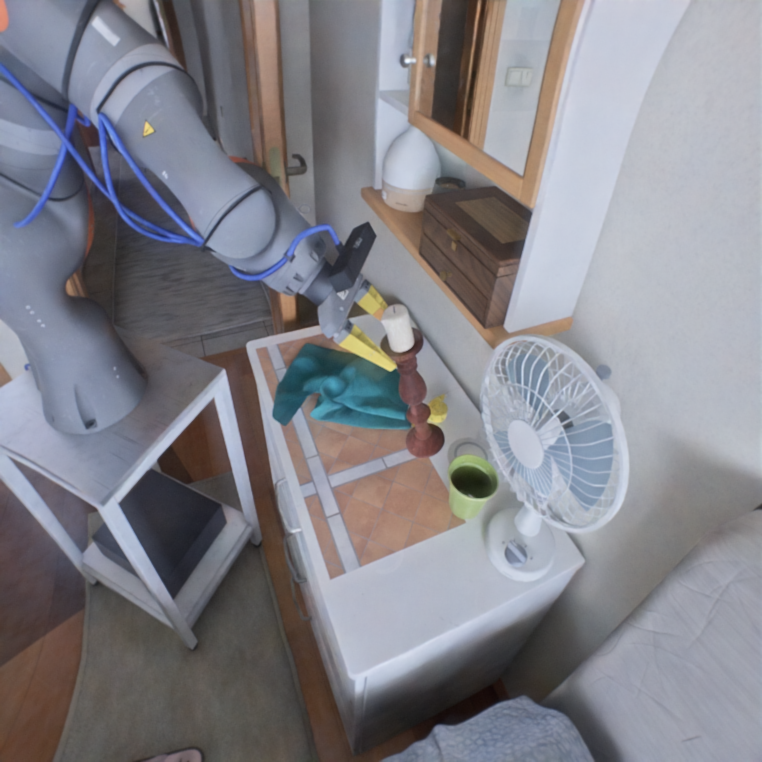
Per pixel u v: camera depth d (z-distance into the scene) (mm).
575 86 488
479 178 883
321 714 1262
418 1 685
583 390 622
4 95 601
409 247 898
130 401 998
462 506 832
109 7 522
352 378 1068
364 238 654
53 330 817
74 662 1320
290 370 1094
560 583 851
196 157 541
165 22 3978
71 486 871
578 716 759
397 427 996
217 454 1884
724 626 474
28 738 1233
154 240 3093
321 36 1517
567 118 510
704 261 516
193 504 1428
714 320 520
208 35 3816
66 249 780
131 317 2484
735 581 450
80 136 3630
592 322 710
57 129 610
